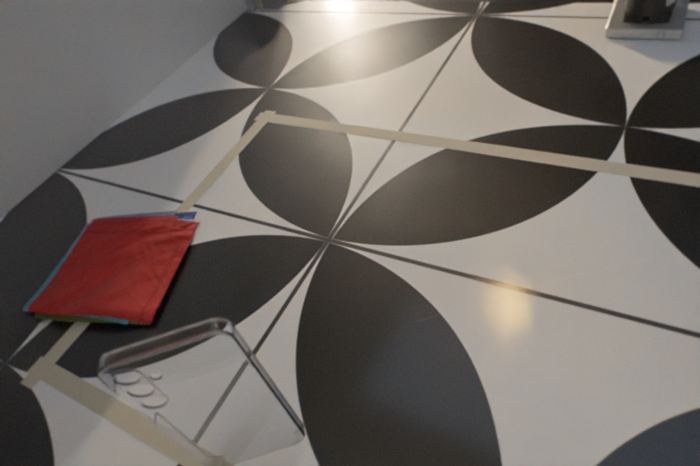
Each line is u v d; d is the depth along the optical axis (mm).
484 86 660
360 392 407
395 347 428
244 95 777
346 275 493
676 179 488
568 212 488
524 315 423
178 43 886
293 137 672
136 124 787
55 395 467
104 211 648
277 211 578
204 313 497
